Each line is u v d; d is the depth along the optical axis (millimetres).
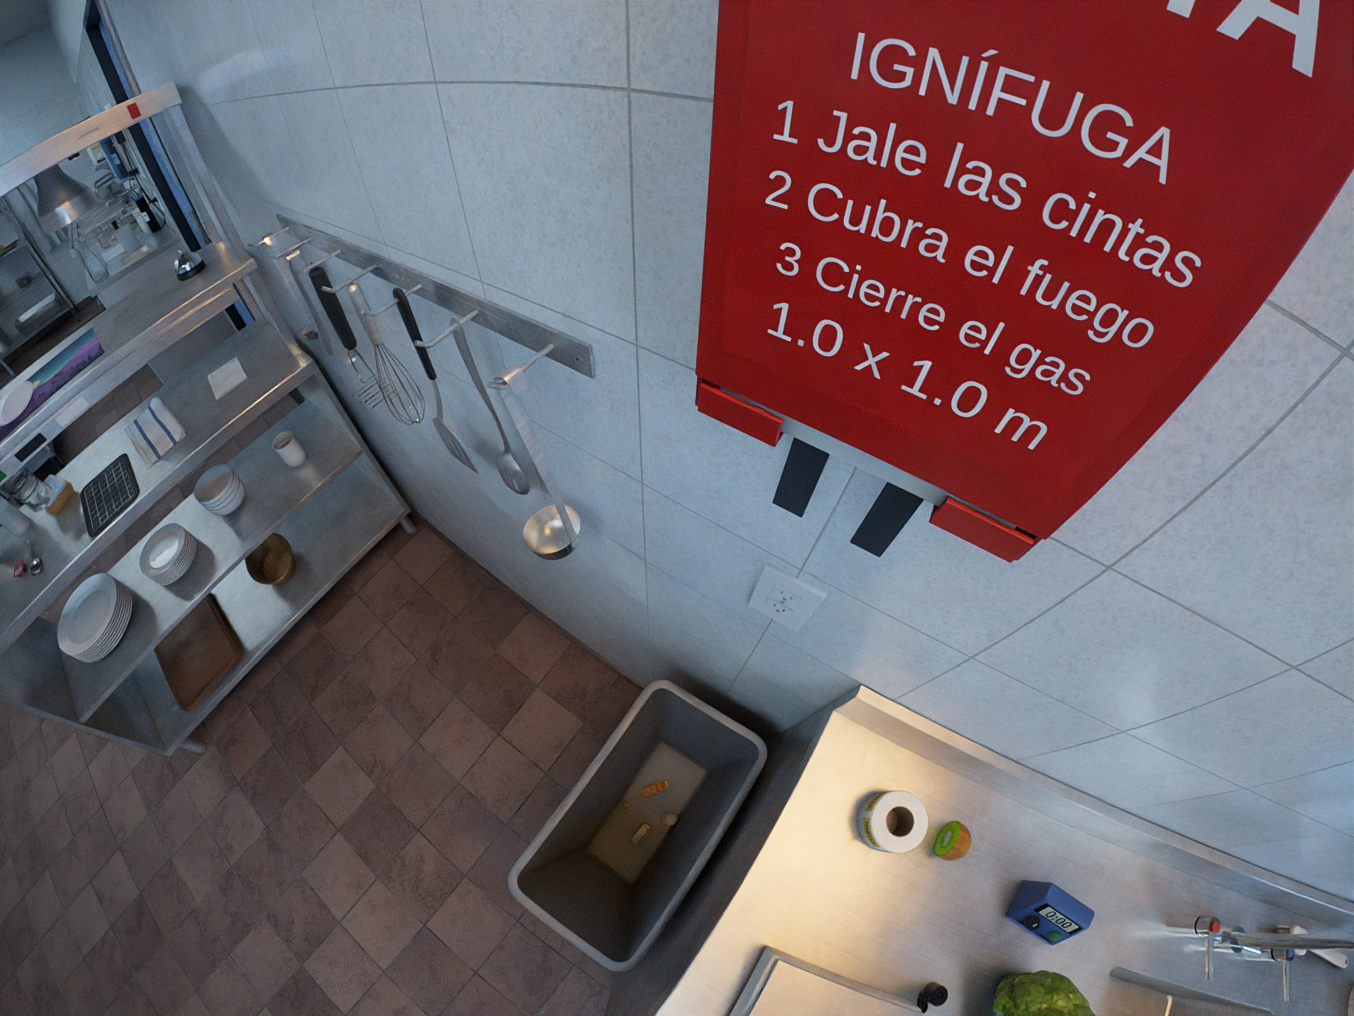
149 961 660
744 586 577
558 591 1188
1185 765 303
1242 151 83
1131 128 103
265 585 1451
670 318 361
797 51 150
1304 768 203
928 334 196
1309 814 214
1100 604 278
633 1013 439
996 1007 310
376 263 584
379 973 830
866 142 160
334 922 905
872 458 270
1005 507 225
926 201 161
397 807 1167
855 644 518
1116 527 239
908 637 448
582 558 876
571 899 744
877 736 609
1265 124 74
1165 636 253
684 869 724
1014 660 373
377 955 864
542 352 456
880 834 481
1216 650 227
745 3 147
